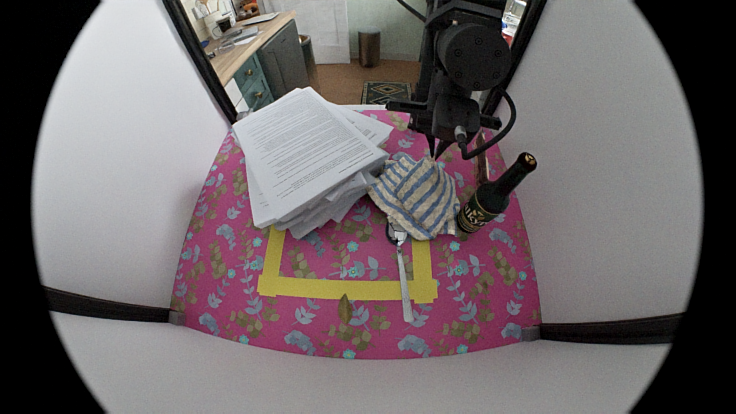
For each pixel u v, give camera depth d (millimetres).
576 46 213
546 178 358
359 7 1714
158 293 318
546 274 343
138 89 247
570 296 268
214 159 537
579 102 245
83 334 92
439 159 518
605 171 212
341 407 145
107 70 167
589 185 247
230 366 199
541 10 255
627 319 144
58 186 120
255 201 360
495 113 539
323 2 1560
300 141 381
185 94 382
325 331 345
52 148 102
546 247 353
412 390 183
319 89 1836
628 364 84
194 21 790
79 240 156
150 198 319
